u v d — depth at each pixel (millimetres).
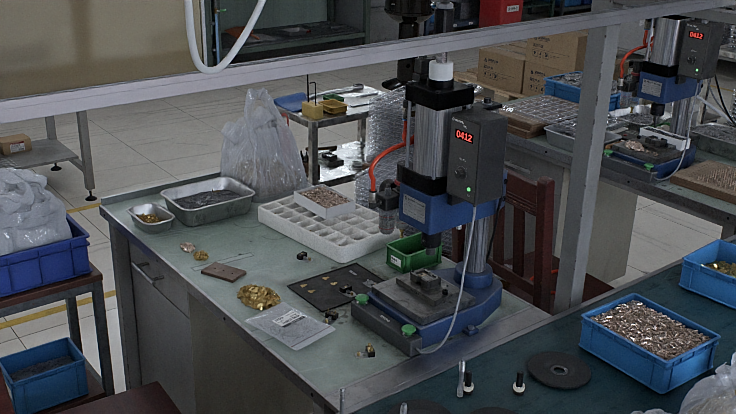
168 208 2386
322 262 2143
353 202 2322
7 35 817
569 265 1926
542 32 1276
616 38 1734
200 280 2041
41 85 852
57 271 2415
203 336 2277
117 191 4487
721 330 1885
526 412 1593
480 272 1930
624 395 1651
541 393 1650
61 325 3244
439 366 1726
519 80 5918
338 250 2127
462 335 1837
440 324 1791
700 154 2981
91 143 5182
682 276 2050
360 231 2215
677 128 2866
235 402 2426
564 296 1960
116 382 2913
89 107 877
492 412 1574
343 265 2131
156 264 2338
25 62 835
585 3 9439
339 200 2341
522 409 1601
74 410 2047
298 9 7697
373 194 1796
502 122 1617
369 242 2181
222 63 610
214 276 2055
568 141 2953
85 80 878
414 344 1744
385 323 1801
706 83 4824
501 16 8189
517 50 6134
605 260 3410
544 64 5720
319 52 1054
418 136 1712
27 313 3320
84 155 4264
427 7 6231
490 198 1669
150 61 915
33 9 824
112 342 3143
